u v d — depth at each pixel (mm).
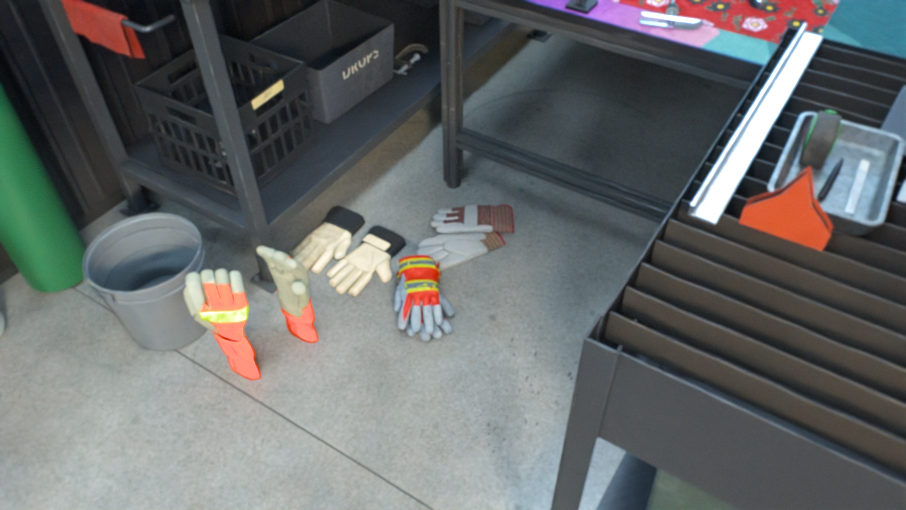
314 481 1657
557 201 2328
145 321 1808
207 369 1883
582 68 2889
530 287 2069
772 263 963
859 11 1717
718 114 2658
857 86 1254
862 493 784
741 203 1051
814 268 992
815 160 1072
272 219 1978
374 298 2045
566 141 2552
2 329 1953
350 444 1722
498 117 2659
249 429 1753
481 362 1886
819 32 1649
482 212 2238
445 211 2269
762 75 1321
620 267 2121
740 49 1603
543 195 2350
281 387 1837
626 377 884
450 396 1814
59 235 1968
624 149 2517
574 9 1731
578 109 2690
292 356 1905
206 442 1730
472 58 2593
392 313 2005
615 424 958
